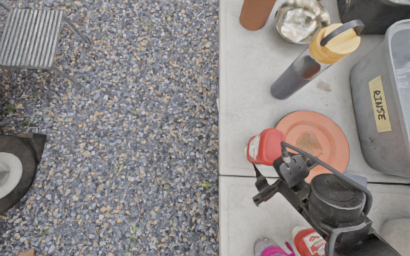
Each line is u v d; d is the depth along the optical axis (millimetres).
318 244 396
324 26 583
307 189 337
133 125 1326
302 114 538
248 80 593
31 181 1213
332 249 250
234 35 633
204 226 1170
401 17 534
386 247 246
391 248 244
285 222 496
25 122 1342
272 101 575
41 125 1336
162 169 1253
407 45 519
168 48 1474
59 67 1439
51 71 1437
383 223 494
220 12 660
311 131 536
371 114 499
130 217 1191
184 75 1420
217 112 1347
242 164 532
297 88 480
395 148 433
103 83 1414
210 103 1356
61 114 1353
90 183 1233
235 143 546
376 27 580
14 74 1433
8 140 1066
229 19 648
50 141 1306
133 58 1452
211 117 1339
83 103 1369
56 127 1337
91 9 1568
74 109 1365
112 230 1175
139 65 1442
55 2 1587
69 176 1249
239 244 485
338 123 556
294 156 314
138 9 1563
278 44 622
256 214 501
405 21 460
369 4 526
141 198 1217
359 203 244
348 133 549
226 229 493
